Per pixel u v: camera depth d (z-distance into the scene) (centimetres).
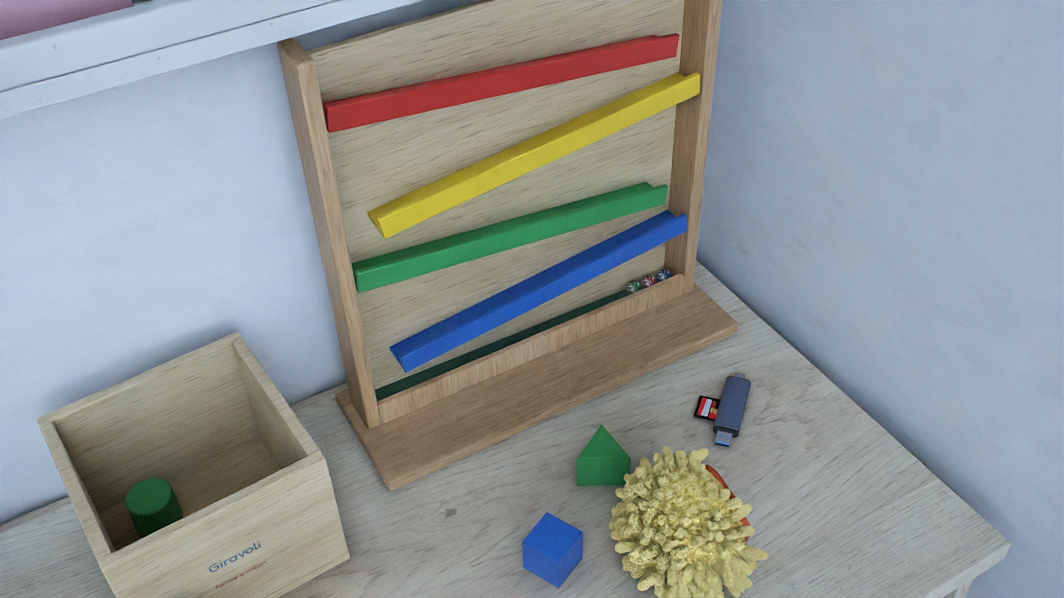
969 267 73.7
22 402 76.5
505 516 79.4
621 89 81.1
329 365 90.1
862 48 75.2
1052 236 66.5
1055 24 61.0
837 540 76.9
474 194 75.7
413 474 81.5
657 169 88.5
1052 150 64.2
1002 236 70.1
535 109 77.9
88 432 74.9
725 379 89.2
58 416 72.8
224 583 70.5
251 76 70.8
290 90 66.0
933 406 82.3
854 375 89.9
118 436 76.6
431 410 86.0
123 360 78.9
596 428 85.6
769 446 83.7
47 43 52.5
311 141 66.1
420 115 72.9
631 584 74.7
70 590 75.7
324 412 87.8
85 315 75.0
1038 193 66.3
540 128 79.2
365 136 71.6
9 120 64.3
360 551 77.4
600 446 79.8
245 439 84.2
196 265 77.3
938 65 69.7
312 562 74.7
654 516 69.9
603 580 75.0
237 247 78.2
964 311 75.7
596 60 74.2
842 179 82.1
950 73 69.0
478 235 81.1
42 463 80.6
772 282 95.6
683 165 87.6
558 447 84.2
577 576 75.3
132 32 54.3
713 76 81.1
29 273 70.9
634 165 86.8
